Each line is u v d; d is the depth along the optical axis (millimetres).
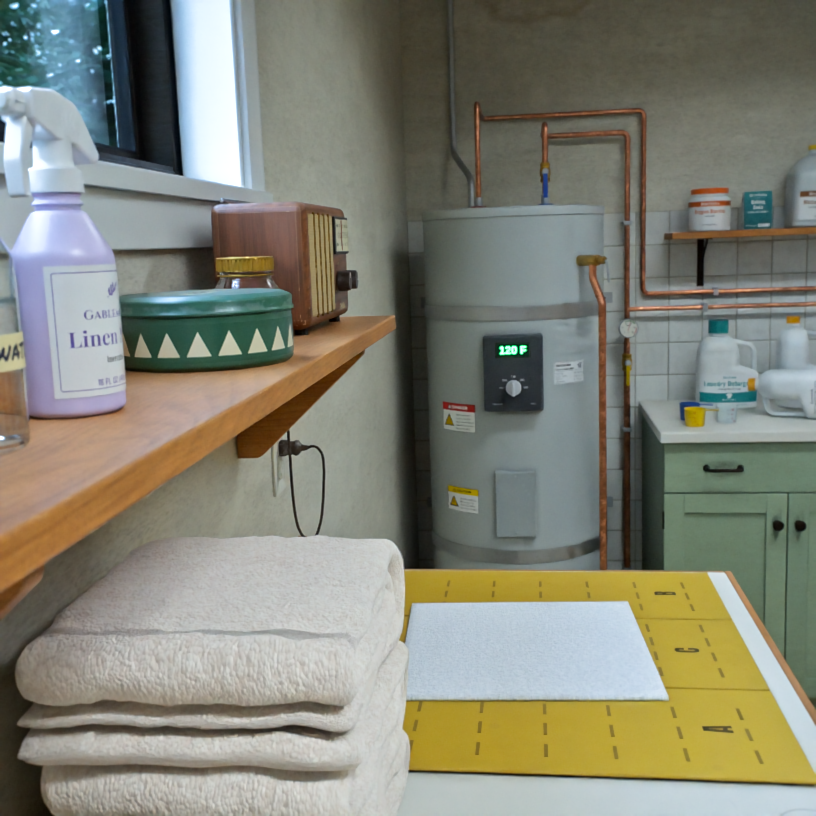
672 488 2987
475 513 3033
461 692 1261
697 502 2985
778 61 3309
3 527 401
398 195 3314
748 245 3410
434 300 3050
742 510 2973
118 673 724
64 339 649
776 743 1124
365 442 2584
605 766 1085
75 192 662
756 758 1093
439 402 3087
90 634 761
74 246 647
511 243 2867
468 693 1258
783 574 2989
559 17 3366
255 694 719
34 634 865
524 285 2884
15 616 834
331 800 733
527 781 1078
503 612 1526
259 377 840
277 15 1740
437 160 3486
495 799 1045
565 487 3003
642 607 1541
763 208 3276
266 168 1649
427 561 3720
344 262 1427
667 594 1593
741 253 3417
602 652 1368
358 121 2553
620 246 3461
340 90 2314
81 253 648
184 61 1489
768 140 3350
